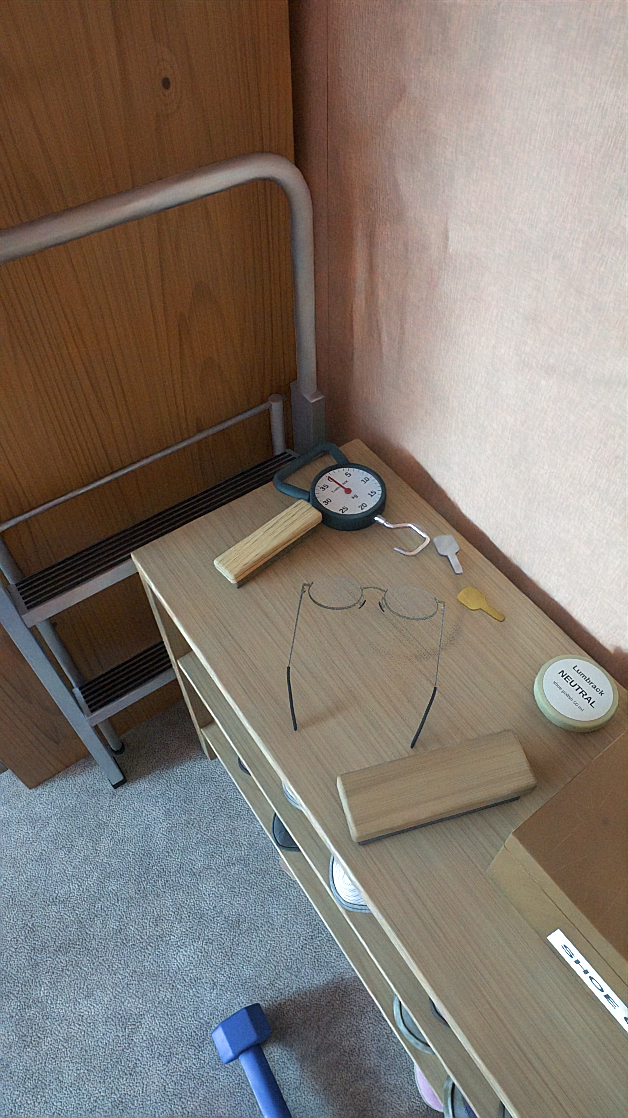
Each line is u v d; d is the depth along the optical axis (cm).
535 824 47.2
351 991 97.1
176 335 73.5
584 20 41.3
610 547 60.6
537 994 49.8
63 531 82.1
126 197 55.0
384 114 58.7
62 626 92.9
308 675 65.3
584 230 48.1
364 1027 94.6
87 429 74.7
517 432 63.6
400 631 68.1
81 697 97.4
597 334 51.3
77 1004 96.4
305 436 86.5
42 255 60.1
